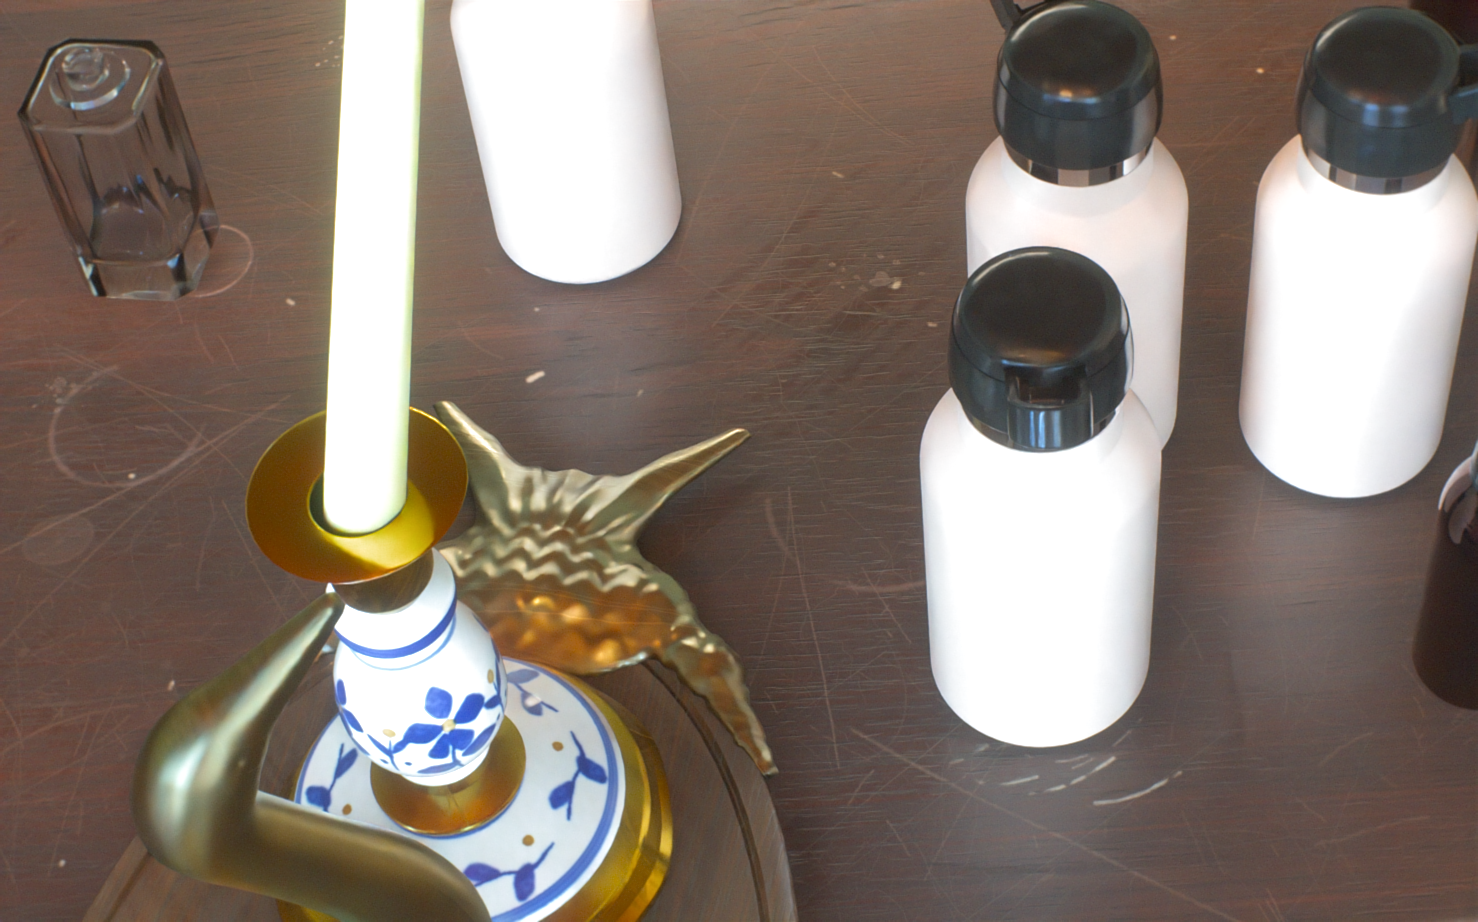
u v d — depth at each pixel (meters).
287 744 0.836
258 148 1.030
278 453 0.679
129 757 0.855
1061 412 0.669
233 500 0.919
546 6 0.873
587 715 0.795
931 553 0.781
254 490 0.672
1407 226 0.784
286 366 0.956
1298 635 0.843
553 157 0.912
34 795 0.848
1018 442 0.677
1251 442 0.882
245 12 1.082
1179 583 0.860
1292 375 0.835
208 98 1.051
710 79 1.030
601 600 0.850
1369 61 0.757
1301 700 0.828
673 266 0.969
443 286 0.974
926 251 0.962
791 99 1.019
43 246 1.007
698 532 0.892
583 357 0.945
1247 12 1.027
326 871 0.614
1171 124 0.992
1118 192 0.793
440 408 0.921
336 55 1.060
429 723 0.717
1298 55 1.010
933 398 0.919
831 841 0.812
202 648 0.880
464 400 0.938
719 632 0.865
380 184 0.564
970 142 0.995
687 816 0.806
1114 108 0.765
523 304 0.964
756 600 0.872
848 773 0.827
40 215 1.018
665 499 0.885
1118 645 0.790
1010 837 0.807
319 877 0.613
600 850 0.770
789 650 0.858
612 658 0.842
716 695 0.829
